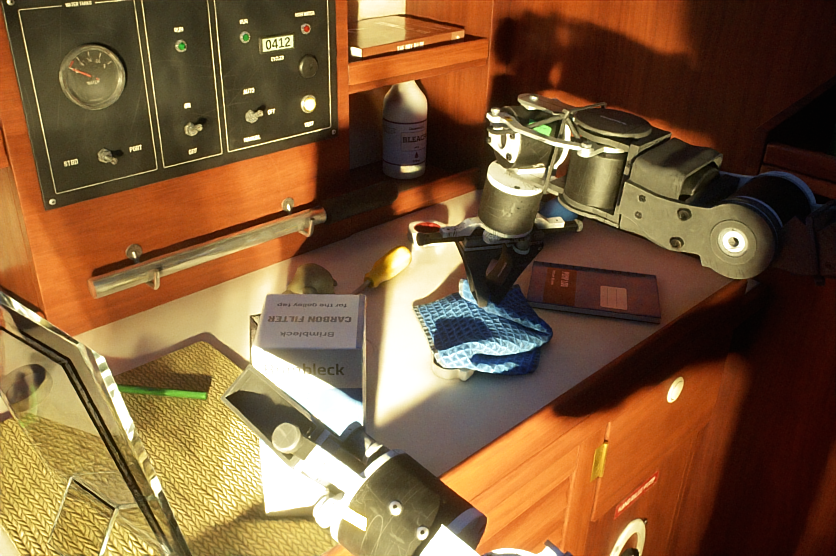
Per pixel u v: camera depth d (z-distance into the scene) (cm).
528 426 65.7
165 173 82.5
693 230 58.5
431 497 37.5
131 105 77.2
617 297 90.8
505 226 74.3
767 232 54.6
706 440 110.4
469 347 76.3
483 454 62.4
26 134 71.5
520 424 65.8
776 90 88.5
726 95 92.9
